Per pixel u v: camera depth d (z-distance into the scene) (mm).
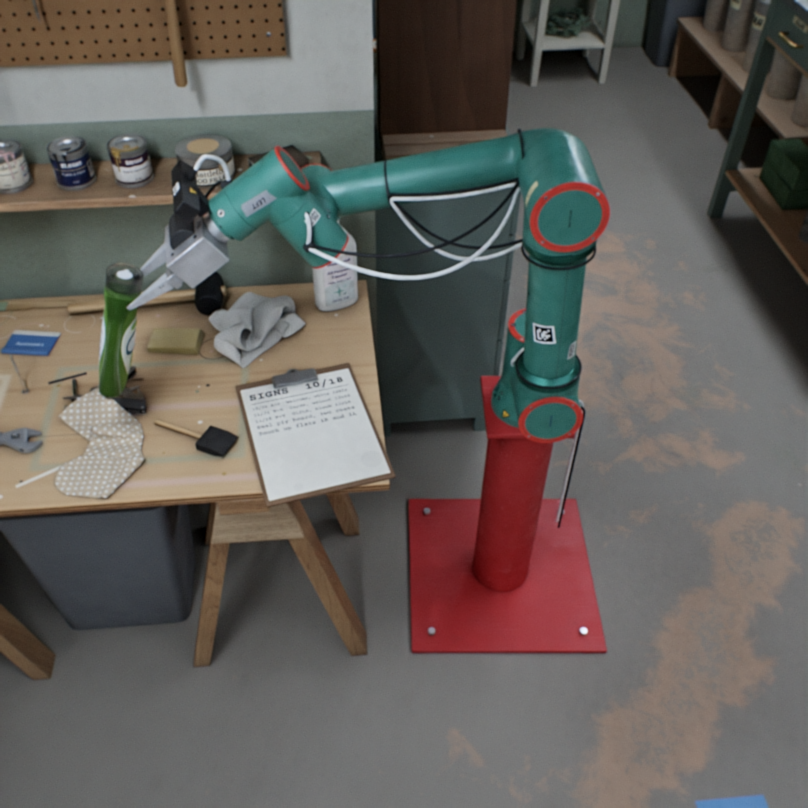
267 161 1253
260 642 2062
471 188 1337
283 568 2216
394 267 2120
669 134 3944
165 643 2061
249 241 1833
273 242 1840
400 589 2168
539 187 1223
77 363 1689
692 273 3151
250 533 1648
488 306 2233
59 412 1590
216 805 1787
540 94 4258
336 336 1746
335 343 1730
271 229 1817
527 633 2062
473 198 2001
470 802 1789
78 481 1464
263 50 1528
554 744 1877
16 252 1803
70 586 1932
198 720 1921
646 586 2171
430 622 2085
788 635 2068
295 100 1622
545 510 2335
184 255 1281
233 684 1983
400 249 2084
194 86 1586
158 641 2065
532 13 4512
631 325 2933
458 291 2190
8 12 1447
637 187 3600
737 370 2763
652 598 2145
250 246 1842
